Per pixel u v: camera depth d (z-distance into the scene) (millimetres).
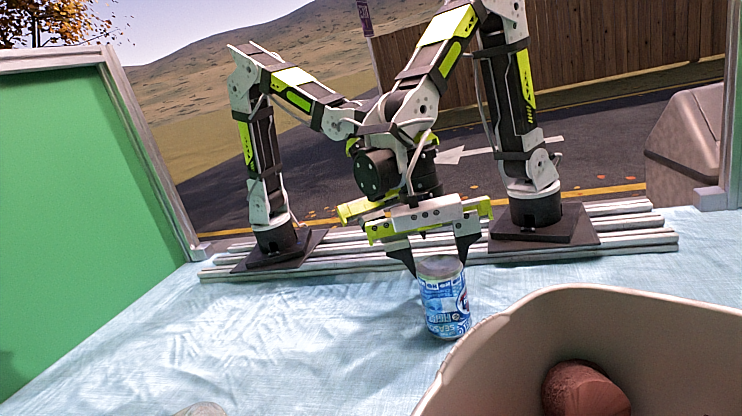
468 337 372
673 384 380
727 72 677
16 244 795
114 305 965
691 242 677
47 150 868
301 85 729
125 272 1002
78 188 920
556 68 6267
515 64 634
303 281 891
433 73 533
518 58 634
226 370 669
